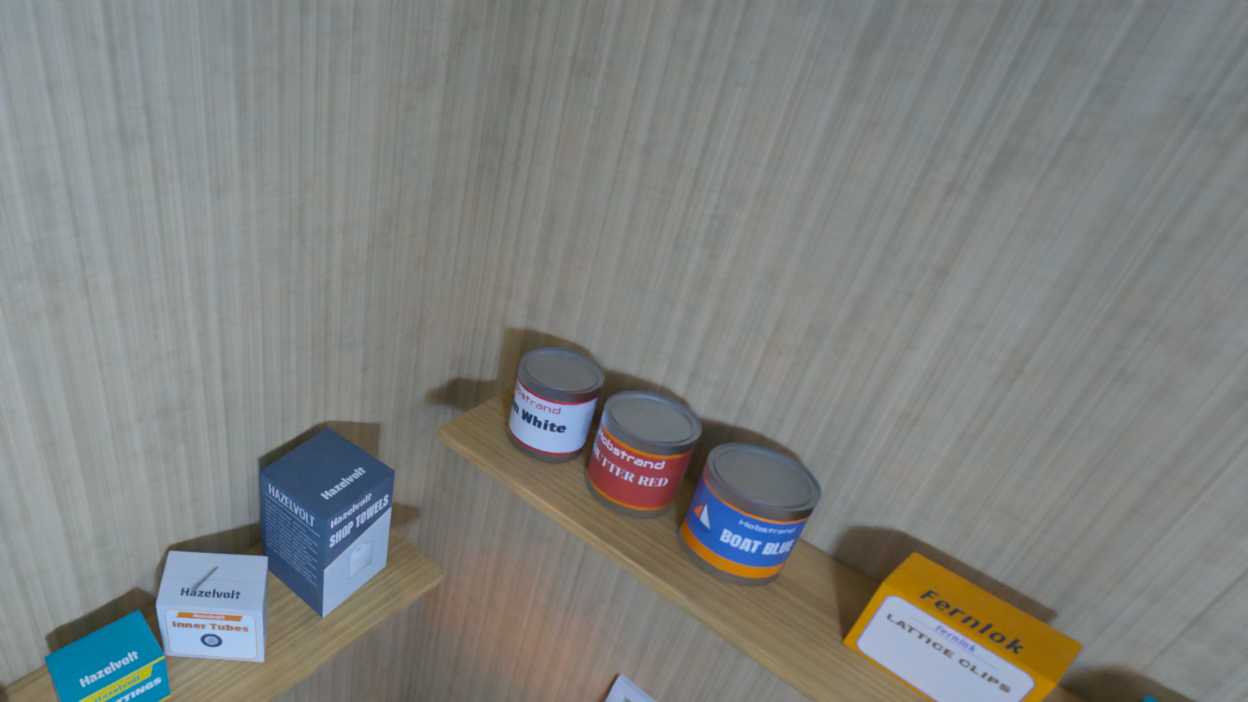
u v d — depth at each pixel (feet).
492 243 3.740
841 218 2.465
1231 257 1.821
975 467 2.390
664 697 3.803
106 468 2.987
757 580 2.725
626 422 2.968
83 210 2.430
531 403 3.252
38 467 2.780
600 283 3.303
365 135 3.037
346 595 3.503
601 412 3.533
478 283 3.910
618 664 3.995
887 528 2.666
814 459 2.795
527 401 3.269
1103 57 1.882
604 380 3.458
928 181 2.248
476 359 4.113
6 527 2.814
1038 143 2.029
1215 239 1.832
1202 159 1.807
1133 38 1.833
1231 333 1.861
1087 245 2.017
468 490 4.553
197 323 2.939
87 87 2.258
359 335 3.591
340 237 3.212
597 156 3.112
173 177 2.579
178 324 2.883
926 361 2.404
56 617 3.191
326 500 3.183
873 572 2.756
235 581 3.188
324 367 3.538
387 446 4.186
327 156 2.963
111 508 3.102
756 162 2.620
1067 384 2.143
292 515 3.276
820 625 2.598
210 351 3.047
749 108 2.582
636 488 2.969
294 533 3.325
